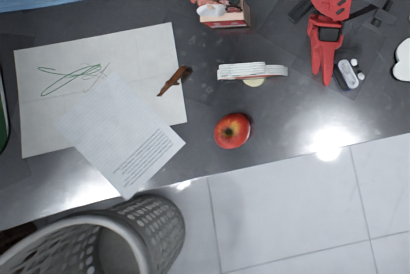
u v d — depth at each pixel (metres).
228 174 1.525
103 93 0.726
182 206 1.508
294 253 1.484
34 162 0.710
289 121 0.720
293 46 0.742
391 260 1.481
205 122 0.720
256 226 1.498
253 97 0.727
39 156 0.712
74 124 0.718
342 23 0.545
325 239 1.491
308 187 1.518
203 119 0.721
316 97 0.727
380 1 0.755
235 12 0.680
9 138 0.717
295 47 0.741
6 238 1.380
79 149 0.712
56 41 0.742
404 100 0.727
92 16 0.749
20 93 0.727
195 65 0.736
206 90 0.729
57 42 0.742
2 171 0.709
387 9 0.546
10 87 0.730
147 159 0.710
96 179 0.706
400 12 0.752
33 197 0.702
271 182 1.521
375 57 0.739
